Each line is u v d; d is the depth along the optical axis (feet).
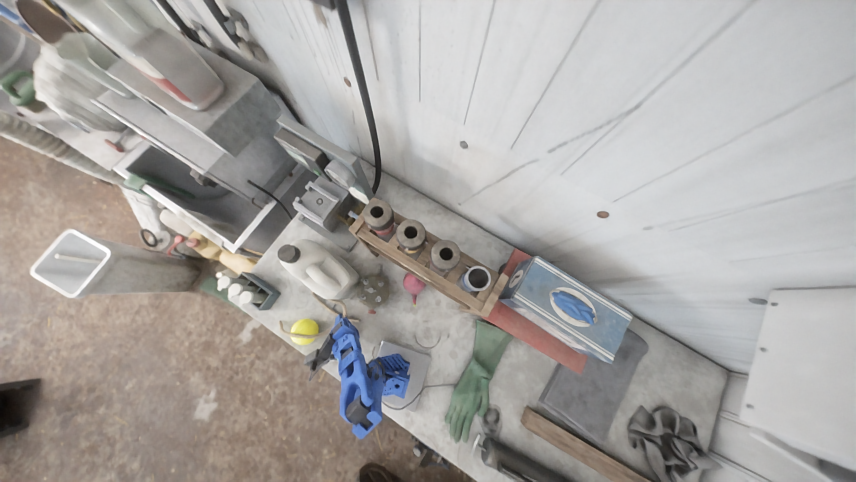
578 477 1.796
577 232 1.546
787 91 0.589
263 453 4.466
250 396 4.701
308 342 1.877
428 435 1.855
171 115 1.820
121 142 2.860
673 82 0.688
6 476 4.342
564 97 0.884
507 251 2.232
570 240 1.668
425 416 1.887
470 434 1.859
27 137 2.827
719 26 0.561
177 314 5.076
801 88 0.573
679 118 0.751
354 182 1.753
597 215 1.304
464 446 1.839
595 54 0.729
